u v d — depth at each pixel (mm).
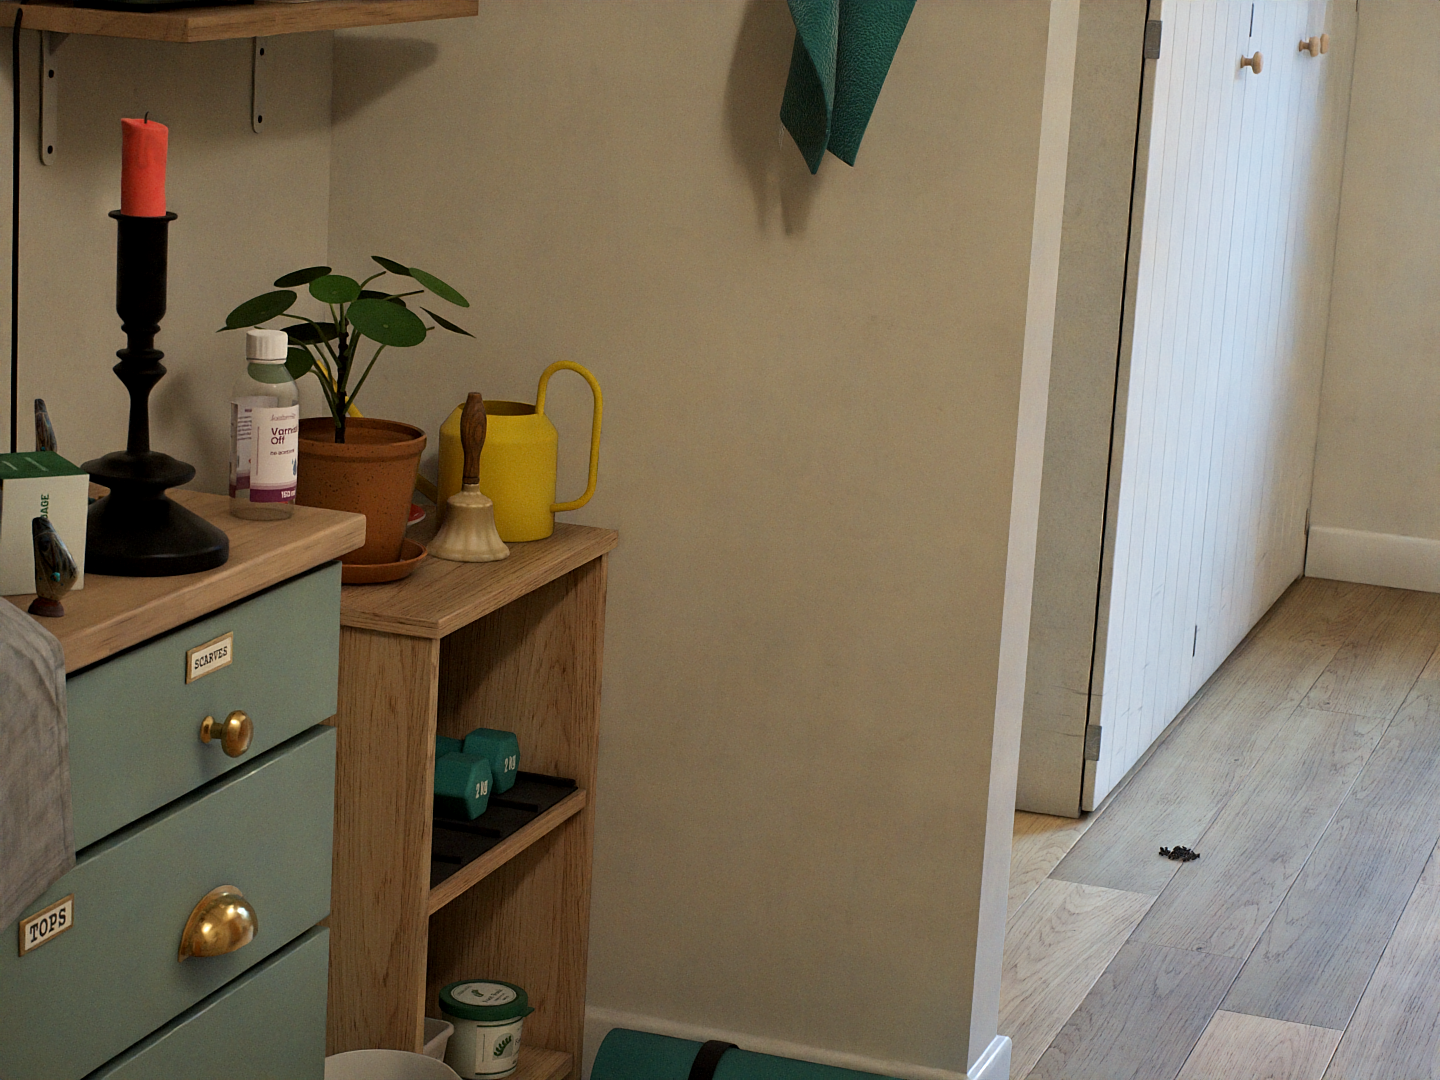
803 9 3101
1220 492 5262
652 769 3439
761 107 3267
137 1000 2308
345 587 3067
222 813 2398
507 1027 3385
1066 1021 3829
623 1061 3361
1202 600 5230
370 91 3403
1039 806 4631
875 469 3297
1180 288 4734
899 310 3258
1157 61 4387
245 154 3252
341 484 3050
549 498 3311
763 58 3257
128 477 2306
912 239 3240
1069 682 4583
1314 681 5454
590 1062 3511
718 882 3438
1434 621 5930
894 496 3296
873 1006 3405
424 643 2978
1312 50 5430
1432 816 4729
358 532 2529
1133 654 4747
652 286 3340
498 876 3473
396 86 3393
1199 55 4653
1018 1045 3744
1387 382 6133
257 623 2413
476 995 3406
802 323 3294
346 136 3422
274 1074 2539
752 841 3416
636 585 3406
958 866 3346
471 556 3197
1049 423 4524
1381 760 5004
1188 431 4933
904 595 3311
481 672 3436
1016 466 3256
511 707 3432
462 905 3494
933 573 3297
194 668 2322
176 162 3121
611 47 3307
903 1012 3395
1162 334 4650
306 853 2544
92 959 2238
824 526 3326
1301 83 5511
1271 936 4169
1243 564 5564
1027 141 3184
